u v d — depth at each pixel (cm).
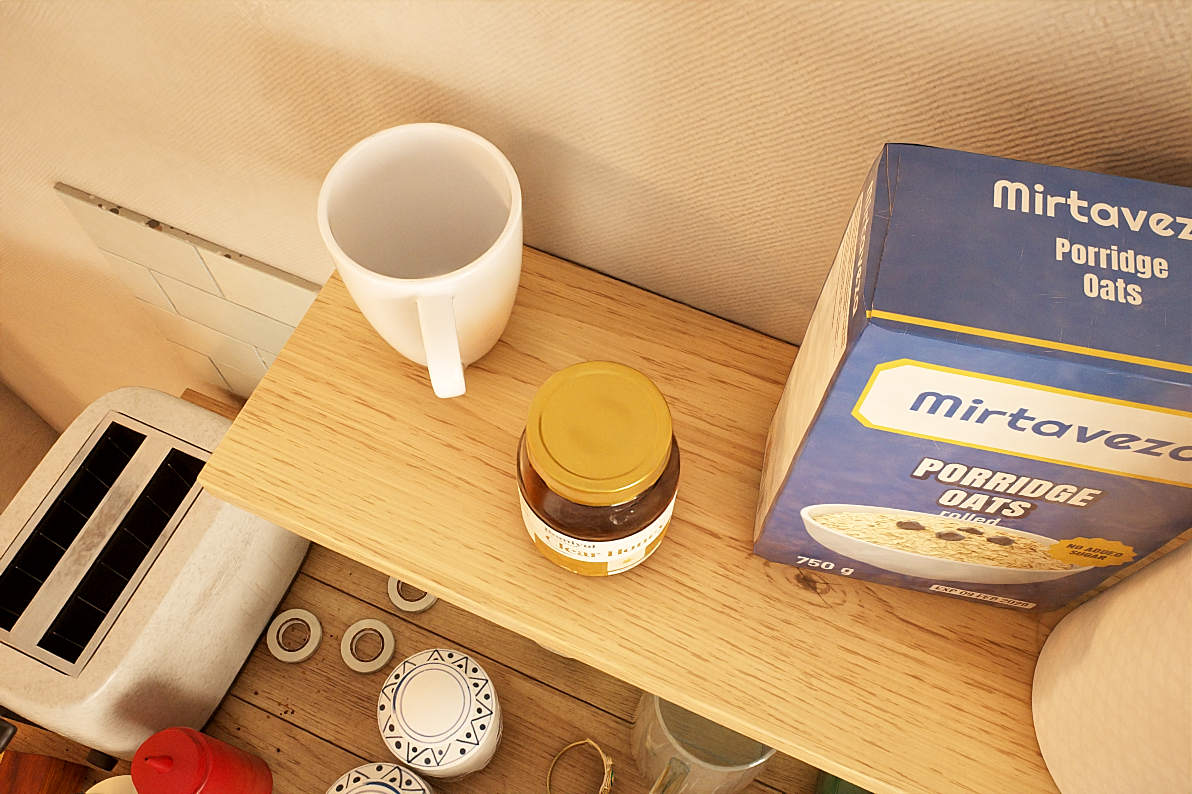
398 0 42.8
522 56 42.6
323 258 67.7
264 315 79.4
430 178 48.1
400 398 50.8
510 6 40.4
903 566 43.7
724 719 44.6
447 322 41.3
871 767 43.1
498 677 89.3
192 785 69.2
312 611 91.8
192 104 57.6
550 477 38.7
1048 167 30.5
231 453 49.4
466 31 42.7
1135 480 32.5
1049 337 27.9
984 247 29.2
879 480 36.4
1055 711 41.8
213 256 73.2
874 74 35.7
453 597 46.8
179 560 74.3
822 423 33.7
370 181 46.5
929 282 28.6
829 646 45.4
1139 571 40.2
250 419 50.3
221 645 82.7
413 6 42.8
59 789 81.3
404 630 91.1
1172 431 29.4
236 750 78.4
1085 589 41.9
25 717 72.0
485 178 46.7
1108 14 30.2
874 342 28.7
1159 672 34.2
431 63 45.5
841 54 35.6
